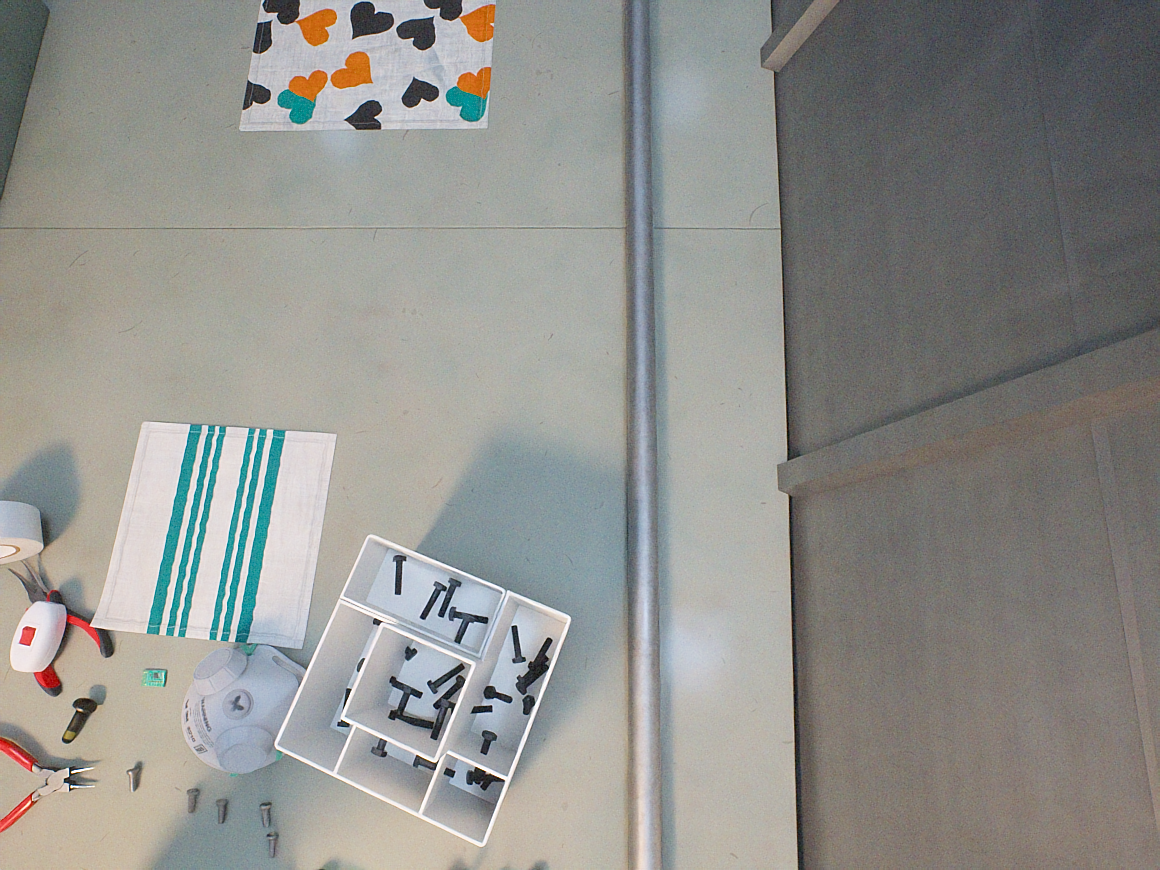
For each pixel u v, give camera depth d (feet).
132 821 1.882
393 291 2.214
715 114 2.284
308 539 2.030
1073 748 1.193
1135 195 1.204
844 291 1.874
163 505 2.089
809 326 1.998
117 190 2.393
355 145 2.362
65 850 1.877
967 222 1.523
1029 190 1.393
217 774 1.895
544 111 2.338
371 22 2.483
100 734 1.945
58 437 2.180
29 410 2.211
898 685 1.553
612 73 2.354
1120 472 1.174
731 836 1.763
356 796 1.854
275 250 2.285
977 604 1.394
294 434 2.112
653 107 2.309
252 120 2.418
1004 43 1.490
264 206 2.330
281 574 2.010
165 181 2.387
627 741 1.837
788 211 2.159
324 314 2.213
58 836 1.887
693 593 1.916
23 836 1.894
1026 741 1.269
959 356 1.502
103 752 1.933
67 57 2.554
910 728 1.509
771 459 1.990
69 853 1.875
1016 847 1.264
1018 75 1.448
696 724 1.834
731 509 1.964
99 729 1.949
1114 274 1.221
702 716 1.838
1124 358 1.136
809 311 2.006
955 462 1.481
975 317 1.476
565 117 2.325
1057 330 1.304
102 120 2.472
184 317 2.250
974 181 1.518
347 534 2.031
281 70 2.461
